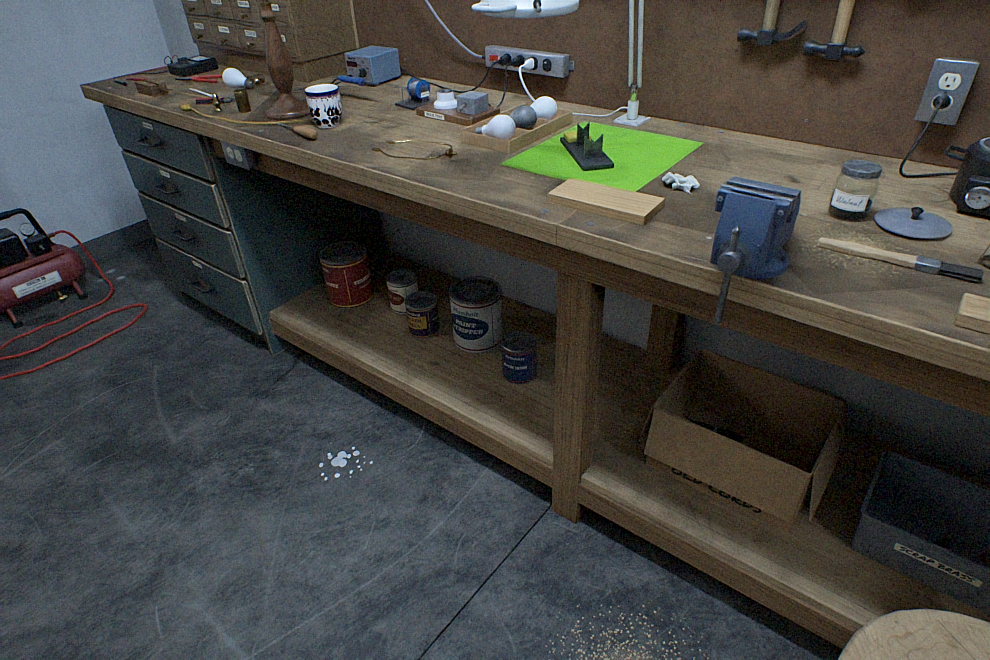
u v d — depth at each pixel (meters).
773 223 0.876
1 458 1.962
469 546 1.637
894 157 1.328
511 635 1.439
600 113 1.661
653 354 1.893
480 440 1.778
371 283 2.283
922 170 1.271
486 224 1.323
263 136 1.607
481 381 1.900
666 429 1.483
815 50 1.297
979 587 1.229
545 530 1.669
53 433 2.046
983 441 1.515
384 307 2.257
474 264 2.355
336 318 2.210
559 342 1.378
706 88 1.499
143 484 1.853
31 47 2.562
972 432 1.521
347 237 2.431
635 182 1.272
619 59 1.599
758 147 1.412
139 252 3.076
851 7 1.228
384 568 1.594
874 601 1.285
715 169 1.316
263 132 1.634
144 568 1.620
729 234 0.902
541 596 1.515
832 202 1.103
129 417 2.095
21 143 2.644
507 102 1.776
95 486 1.853
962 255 0.990
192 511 1.764
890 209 1.111
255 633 1.466
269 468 1.886
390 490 1.800
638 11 1.511
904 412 1.602
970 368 0.818
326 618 1.490
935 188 1.198
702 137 1.479
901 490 1.462
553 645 1.417
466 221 1.356
